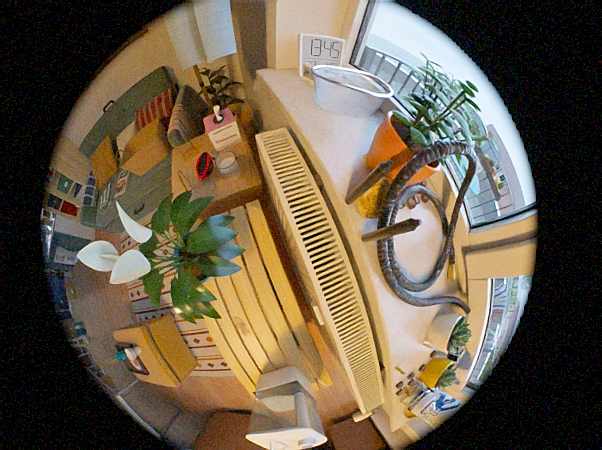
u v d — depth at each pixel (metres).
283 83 0.274
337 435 0.381
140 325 0.538
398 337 0.170
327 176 0.221
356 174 0.222
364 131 0.247
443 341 0.118
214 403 0.676
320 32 0.169
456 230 0.195
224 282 0.403
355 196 0.181
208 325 0.370
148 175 0.665
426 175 0.143
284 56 0.253
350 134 0.241
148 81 0.371
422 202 0.222
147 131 0.560
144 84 0.368
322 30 0.160
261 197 0.645
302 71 0.255
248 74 0.625
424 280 0.192
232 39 0.118
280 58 0.258
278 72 0.292
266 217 1.085
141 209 0.810
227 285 0.402
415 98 0.092
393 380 0.147
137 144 0.576
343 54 0.231
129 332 0.443
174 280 0.206
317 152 0.227
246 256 0.422
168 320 0.763
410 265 0.197
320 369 0.354
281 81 0.277
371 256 0.197
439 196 0.224
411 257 0.199
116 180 0.642
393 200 0.146
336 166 0.223
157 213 0.230
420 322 0.175
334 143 0.233
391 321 0.177
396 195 0.142
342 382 0.820
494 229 0.091
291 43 0.207
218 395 0.719
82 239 0.650
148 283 0.195
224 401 0.702
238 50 0.554
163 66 0.371
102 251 0.096
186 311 0.192
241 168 0.521
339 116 0.252
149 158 0.584
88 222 0.480
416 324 0.175
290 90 0.266
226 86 0.769
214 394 0.717
